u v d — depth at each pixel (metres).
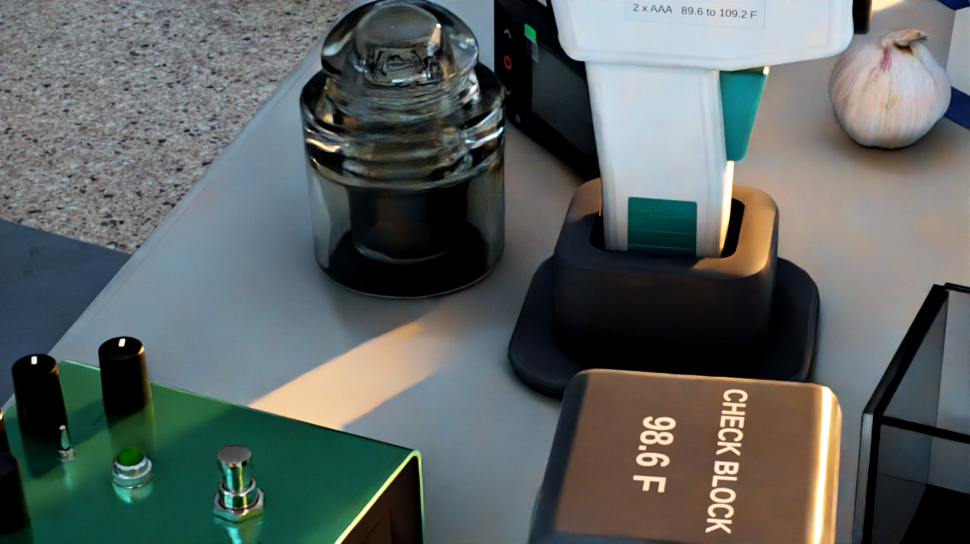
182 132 2.551
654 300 0.741
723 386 0.588
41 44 2.770
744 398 0.583
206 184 0.891
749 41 0.700
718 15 0.697
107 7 2.862
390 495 0.640
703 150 0.727
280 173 0.896
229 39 2.766
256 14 2.829
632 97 0.723
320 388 0.762
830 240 0.840
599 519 0.540
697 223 0.742
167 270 0.833
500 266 0.829
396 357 0.778
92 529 0.617
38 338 1.327
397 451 0.647
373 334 0.791
